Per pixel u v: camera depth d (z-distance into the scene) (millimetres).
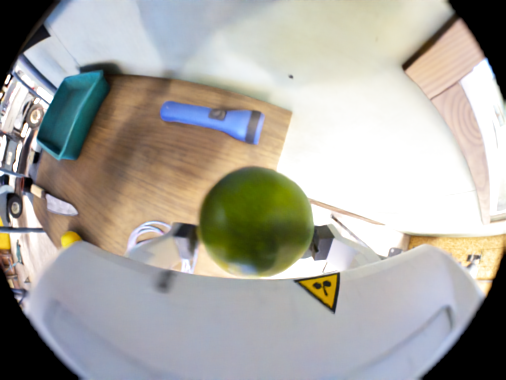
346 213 1101
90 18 81
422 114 136
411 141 198
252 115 223
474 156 80
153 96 268
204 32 159
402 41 73
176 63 231
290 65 185
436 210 377
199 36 167
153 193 238
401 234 1217
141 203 233
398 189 397
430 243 893
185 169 250
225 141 264
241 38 161
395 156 264
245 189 74
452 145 126
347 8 77
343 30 105
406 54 83
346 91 188
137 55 211
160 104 266
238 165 259
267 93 260
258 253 67
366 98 180
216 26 147
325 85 196
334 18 96
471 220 222
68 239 160
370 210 801
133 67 249
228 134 266
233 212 70
